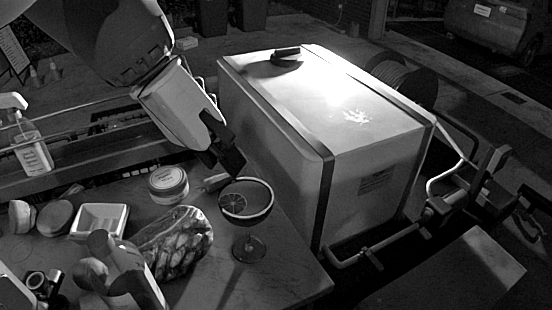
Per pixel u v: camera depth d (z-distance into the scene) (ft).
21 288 1.039
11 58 10.725
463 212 3.776
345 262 3.085
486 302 2.348
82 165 2.244
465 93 10.999
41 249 1.852
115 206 2.036
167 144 2.529
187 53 13.361
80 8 0.769
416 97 4.593
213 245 2.009
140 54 0.953
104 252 1.057
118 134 2.657
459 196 3.654
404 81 4.247
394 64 4.737
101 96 10.147
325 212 2.863
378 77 4.736
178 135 1.263
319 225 2.947
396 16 20.679
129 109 4.223
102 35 0.857
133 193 2.358
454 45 16.361
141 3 0.898
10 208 1.874
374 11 14.769
